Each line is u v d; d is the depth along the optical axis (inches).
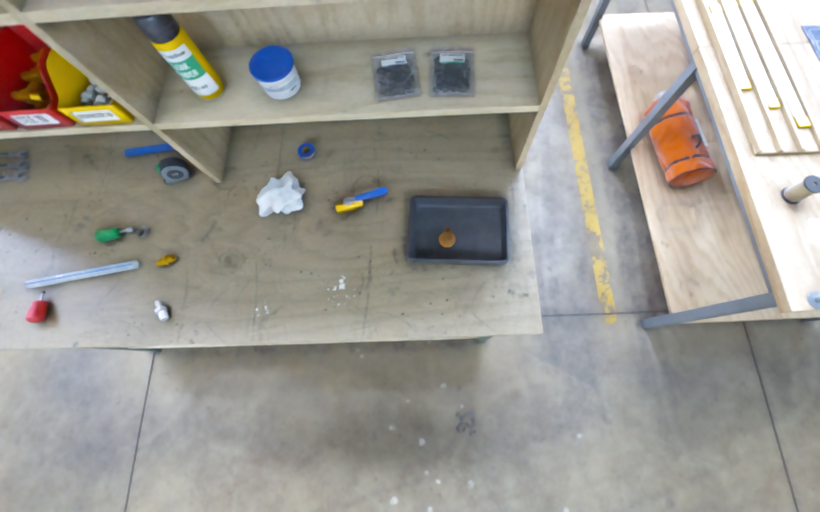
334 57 31.33
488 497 59.57
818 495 58.13
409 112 29.39
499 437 62.39
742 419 62.10
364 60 31.12
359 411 64.34
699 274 62.50
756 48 47.46
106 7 19.86
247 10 28.77
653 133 68.27
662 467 60.18
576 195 76.58
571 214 75.24
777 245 39.43
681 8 51.63
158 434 63.97
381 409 64.35
